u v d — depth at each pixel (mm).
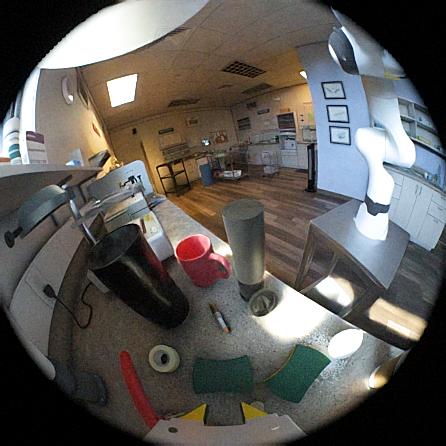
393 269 155
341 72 687
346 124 1229
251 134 5549
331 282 699
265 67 1866
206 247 324
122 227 194
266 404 55
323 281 737
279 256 1370
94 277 243
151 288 159
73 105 515
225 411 55
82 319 193
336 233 387
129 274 133
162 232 342
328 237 400
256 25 534
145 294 151
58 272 216
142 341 177
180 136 4794
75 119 618
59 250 267
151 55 934
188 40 830
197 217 2577
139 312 161
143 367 124
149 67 1231
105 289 267
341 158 1619
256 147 5046
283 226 1781
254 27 585
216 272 292
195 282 284
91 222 669
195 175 5248
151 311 163
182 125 4678
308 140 3633
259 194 2857
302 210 1982
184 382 107
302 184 2860
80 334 146
